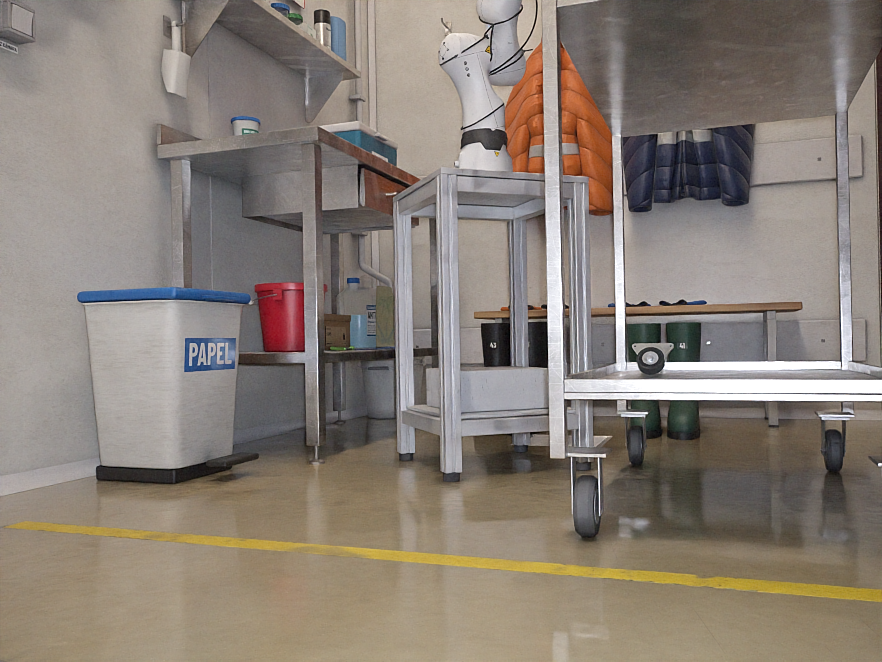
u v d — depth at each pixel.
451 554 1.173
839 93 1.685
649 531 1.291
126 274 2.120
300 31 2.635
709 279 3.131
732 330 3.085
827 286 2.987
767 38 1.366
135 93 2.166
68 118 1.941
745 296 3.085
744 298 3.087
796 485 1.664
